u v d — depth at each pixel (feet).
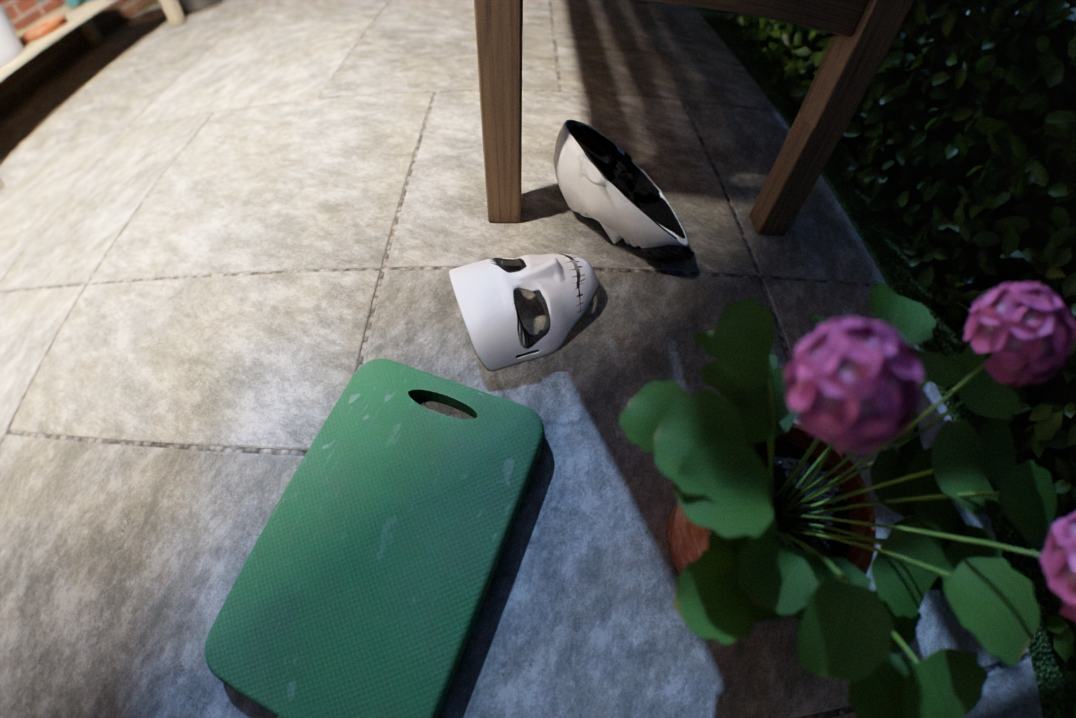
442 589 1.327
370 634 1.244
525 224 2.325
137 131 3.010
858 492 0.987
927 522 0.830
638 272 2.176
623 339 1.954
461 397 1.681
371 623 1.261
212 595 1.343
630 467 1.652
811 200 2.576
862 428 0.514
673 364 1.894
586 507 1.571
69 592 1.279
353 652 1.213
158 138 2.913
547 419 1.747
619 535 1.520
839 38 1.487
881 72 2.246
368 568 1.349
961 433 0.834
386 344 1.908
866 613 0.647
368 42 3.739
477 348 1.782
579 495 1.594
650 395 1.005
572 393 1.809
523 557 1.476
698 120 3.017
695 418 0.871
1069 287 1.367
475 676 1.273
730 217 2.426
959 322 1.993
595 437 1.713
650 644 1.331
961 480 0.796
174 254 2.204
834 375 0.515
